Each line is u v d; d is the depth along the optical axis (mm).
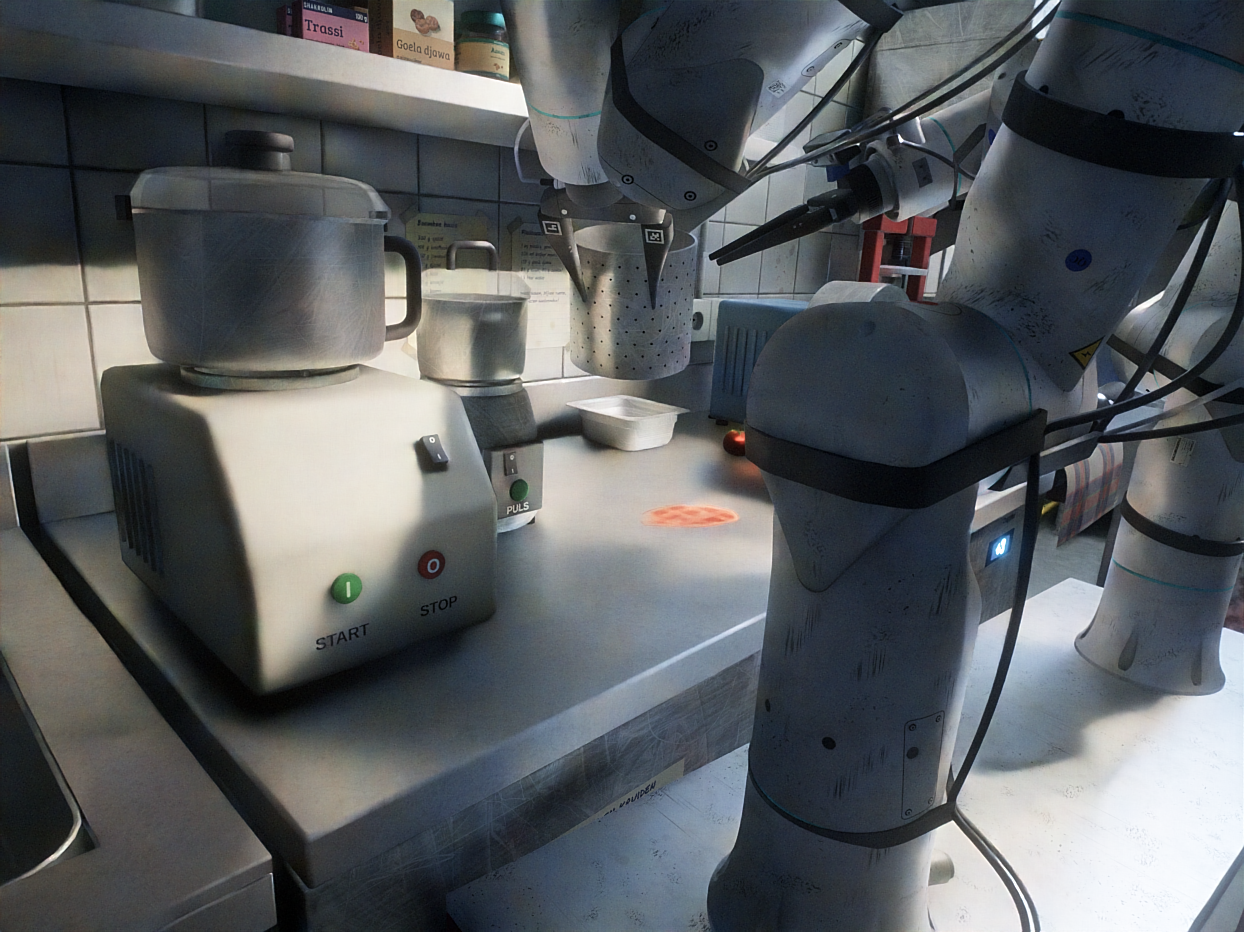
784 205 1850
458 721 593
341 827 485
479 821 592
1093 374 478
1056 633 1019
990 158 426
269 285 614
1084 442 471
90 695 596
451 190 1227
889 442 385
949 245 2382
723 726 818
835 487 411
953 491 398
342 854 490
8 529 903
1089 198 384
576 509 1078
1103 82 366
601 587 838
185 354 626
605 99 536
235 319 614
